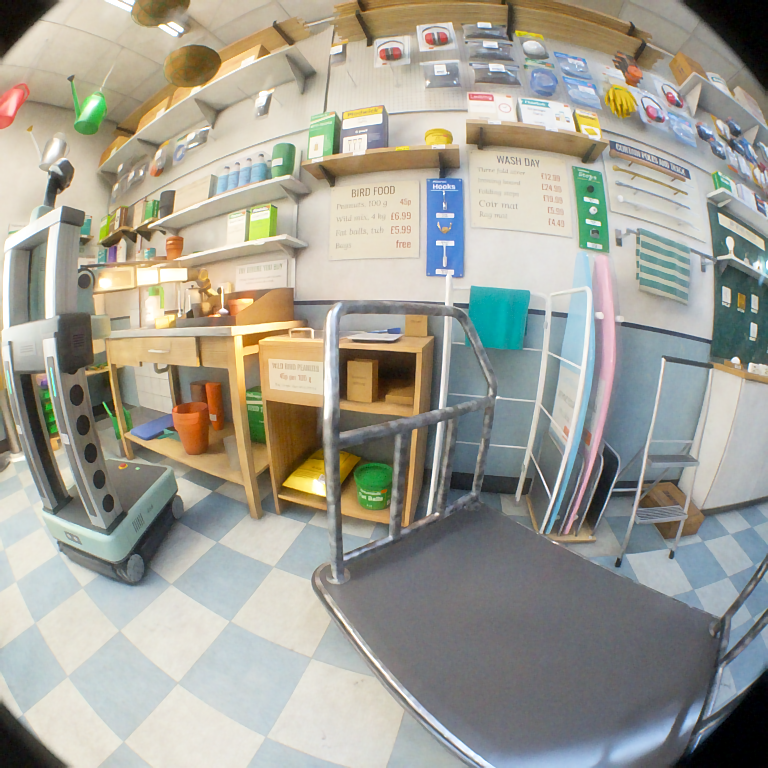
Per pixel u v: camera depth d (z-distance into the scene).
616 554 0.858
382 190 1.292
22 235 0.394
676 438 1.077
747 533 0.507
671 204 0.818
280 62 1.017
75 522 0.621
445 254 1.283
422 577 0.647
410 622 0.511
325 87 1.190
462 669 0.378
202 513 1.209
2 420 1.069
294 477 1.286
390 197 1.290
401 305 0.696
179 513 1.132
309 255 1.483
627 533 0.798
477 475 0.894
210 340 1.081
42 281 0.584
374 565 0.692
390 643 0.457
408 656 0.423
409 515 1.080
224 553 0.987
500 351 1.321
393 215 1.309
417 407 0.977
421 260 1.333
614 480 0.924
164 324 1.173
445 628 0.488
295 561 1.005
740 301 0.727
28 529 0.649
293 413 1.377
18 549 0.507
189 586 0.779
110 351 1.376
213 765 0.184
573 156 0.968
